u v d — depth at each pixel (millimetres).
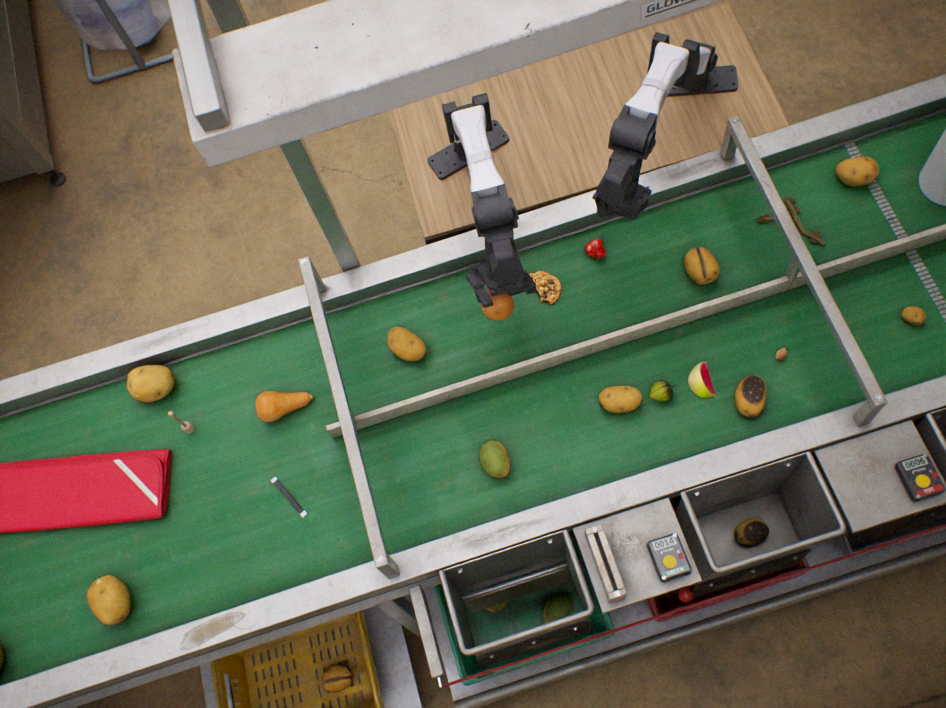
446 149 2296
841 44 3271
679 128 2253
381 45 1032
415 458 1999
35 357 3161
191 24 1034
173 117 3488
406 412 2028
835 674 2509
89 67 3596
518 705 2567
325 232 1987
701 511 2077
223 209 3307
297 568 1938
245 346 2151
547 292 2104
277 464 2031
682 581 1803
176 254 3256
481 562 1885
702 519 2131
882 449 1857
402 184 3263
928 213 2082
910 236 2005
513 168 2264
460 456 1990
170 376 2092
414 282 2172
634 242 2139
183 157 3413
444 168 2275
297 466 2024
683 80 1935
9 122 3095
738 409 1931
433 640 1868
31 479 2049
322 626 2528
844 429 1869
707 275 2031
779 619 2576
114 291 3227
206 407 2103
